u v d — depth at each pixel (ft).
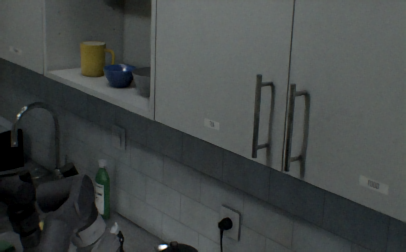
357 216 5.480
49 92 9.355
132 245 7.573
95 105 8.442
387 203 3.953
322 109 4.231
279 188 6.128
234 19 4.732
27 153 10.201
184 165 7.189
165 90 5.482
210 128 5.109
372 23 3.853
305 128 4.365
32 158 10.090
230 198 6.681
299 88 4.355
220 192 6.788
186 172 7.179
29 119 9.975
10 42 7.627
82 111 8.717
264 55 4.556
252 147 4.570
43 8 6.900
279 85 4.488
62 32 7.072
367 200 4.062
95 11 7.279
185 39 5.187
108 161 8.394
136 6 7.314
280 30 4.410
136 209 8.053
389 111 3.850
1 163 9.563
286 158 4.338
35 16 7.062
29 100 9.882
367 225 5.414
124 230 7.934
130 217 8.184
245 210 6.533
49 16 6.931
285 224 6.136
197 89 5.162
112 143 8.202
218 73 4.947
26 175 6.716
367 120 3.977
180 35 5.227
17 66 10.031
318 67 4.207
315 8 4.158
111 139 8.263
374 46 3.865
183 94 5.306
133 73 6.151
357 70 3.981
